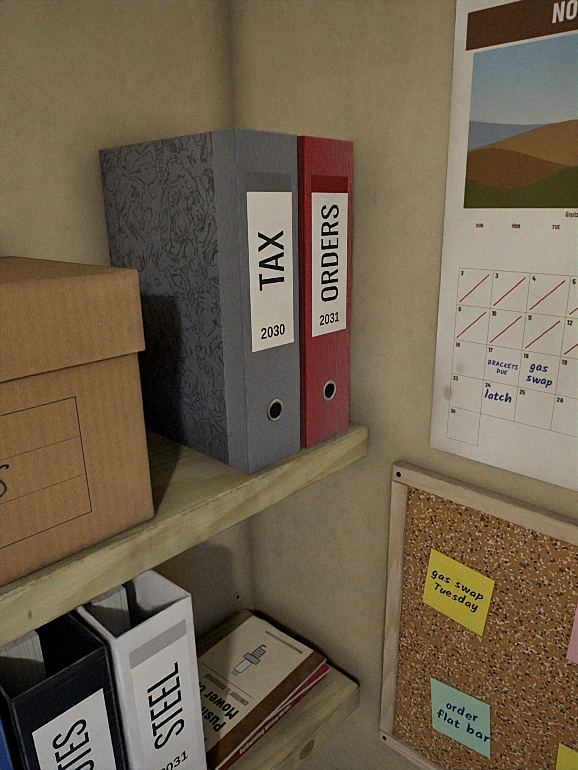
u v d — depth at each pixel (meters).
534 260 0.491
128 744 0.488
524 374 0.521
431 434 0.607
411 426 0.629
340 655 0.808
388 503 0.678
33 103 0.532
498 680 0.614
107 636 0.459
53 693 0.417
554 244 0.476
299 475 0.569
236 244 0.467
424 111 0.532
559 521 0.519
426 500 0.625
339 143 0.527
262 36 0.642
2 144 0.520
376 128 0.571
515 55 0.461
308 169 0.505
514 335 0.519
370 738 0.806
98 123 0.582
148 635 0.475
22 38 0.513
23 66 0.519
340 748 0.862
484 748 0.648
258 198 0.469
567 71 0.438
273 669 0.761
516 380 0.528
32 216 0.553
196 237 0.501
